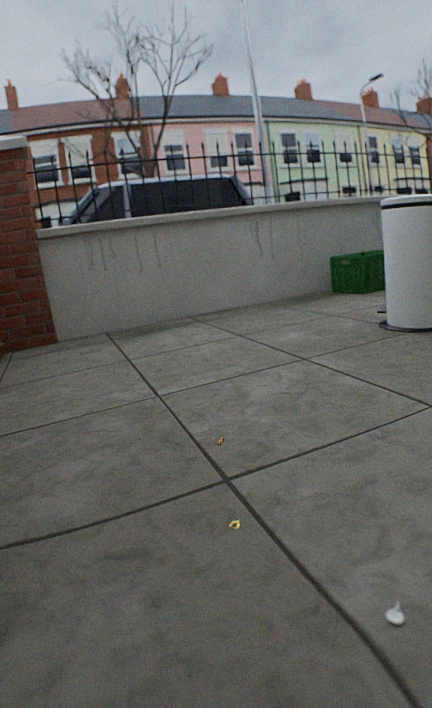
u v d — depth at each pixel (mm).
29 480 958
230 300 3126
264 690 415
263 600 546
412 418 1008
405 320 1802
